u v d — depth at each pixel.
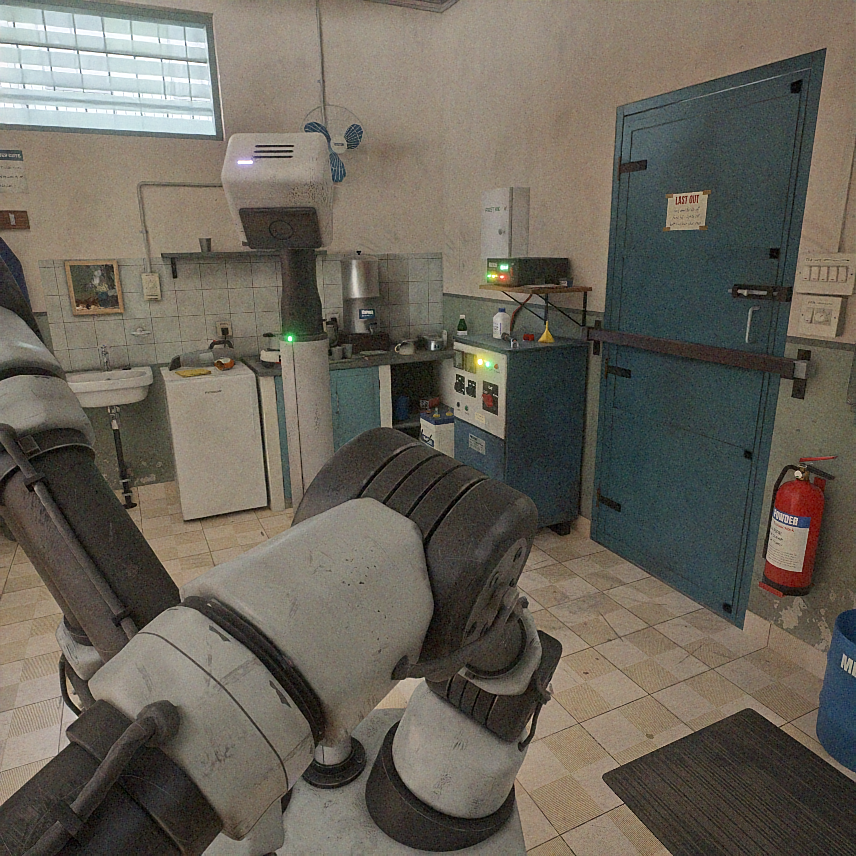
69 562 0.360
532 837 1.658
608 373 3.054
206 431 3.468
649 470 2.892
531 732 0.750
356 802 0.792
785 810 1.718
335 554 0.264
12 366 0.389
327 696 0.226
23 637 2.549
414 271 4.337
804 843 1.621
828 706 1.893
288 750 0.216
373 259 3.931
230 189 0.550
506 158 3.577
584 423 3.266
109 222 3.487
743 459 2.425
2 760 1.929
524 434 3.081
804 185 2.075
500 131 3.594
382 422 3.900
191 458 3.468
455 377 3.414
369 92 3.922
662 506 2.848
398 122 4.046
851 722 1.816
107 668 0.223
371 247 4.170
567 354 3.076
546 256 3.366
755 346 2.318
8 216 3.265
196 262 3.724
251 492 3.665
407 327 4.416
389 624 0.260
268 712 0.213
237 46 3.547
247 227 0.581
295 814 0.776
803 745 1.941
